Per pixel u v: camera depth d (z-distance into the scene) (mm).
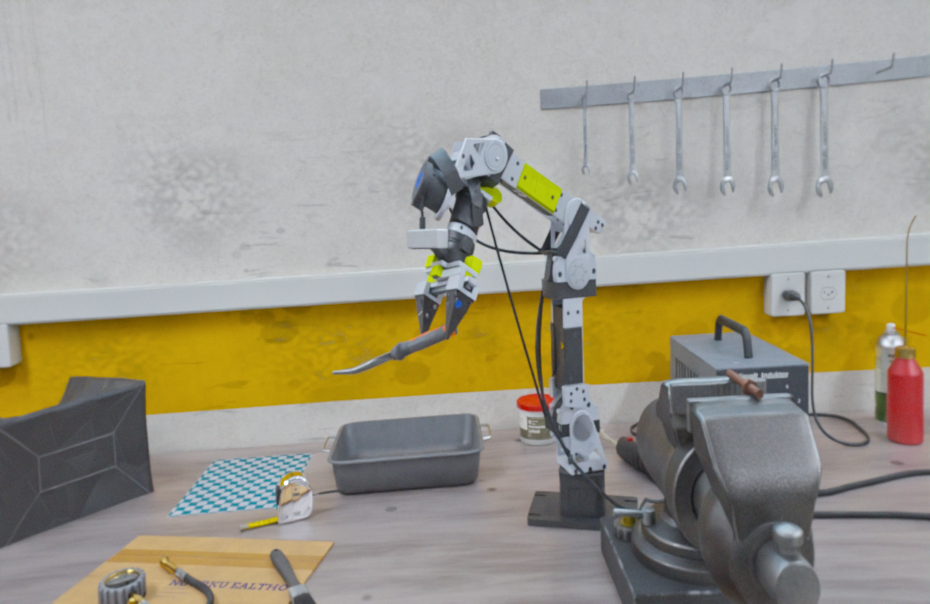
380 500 1543
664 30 1847
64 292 1872
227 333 1918
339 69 1857
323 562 1305
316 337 1918
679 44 1850
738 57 1853
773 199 1884
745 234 1892
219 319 1915
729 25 1846
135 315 1877
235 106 1866
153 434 1942
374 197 1885
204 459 1866
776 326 1913
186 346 1921
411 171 1879
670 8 1842
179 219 1892
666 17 1844
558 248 1327
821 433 1776
